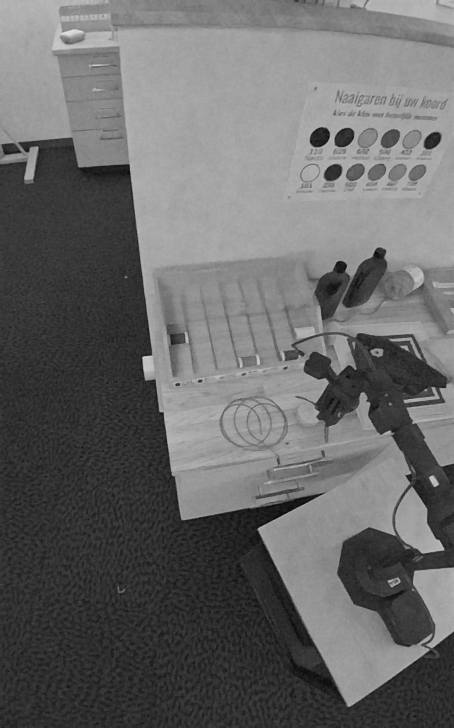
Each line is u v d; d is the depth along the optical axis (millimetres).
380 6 2625
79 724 1235
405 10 2663
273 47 712
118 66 2298
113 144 2717
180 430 984
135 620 1447
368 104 838
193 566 1571
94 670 1340
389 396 747
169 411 1009
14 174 2868
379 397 749
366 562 952
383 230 1188
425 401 1080
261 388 1066
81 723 1238
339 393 851
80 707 1267
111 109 2511
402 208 1125
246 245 1133
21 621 1402
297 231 1126
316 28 683
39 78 2645
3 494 1655
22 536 1572
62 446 1794
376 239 1215
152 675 1350
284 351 1074
